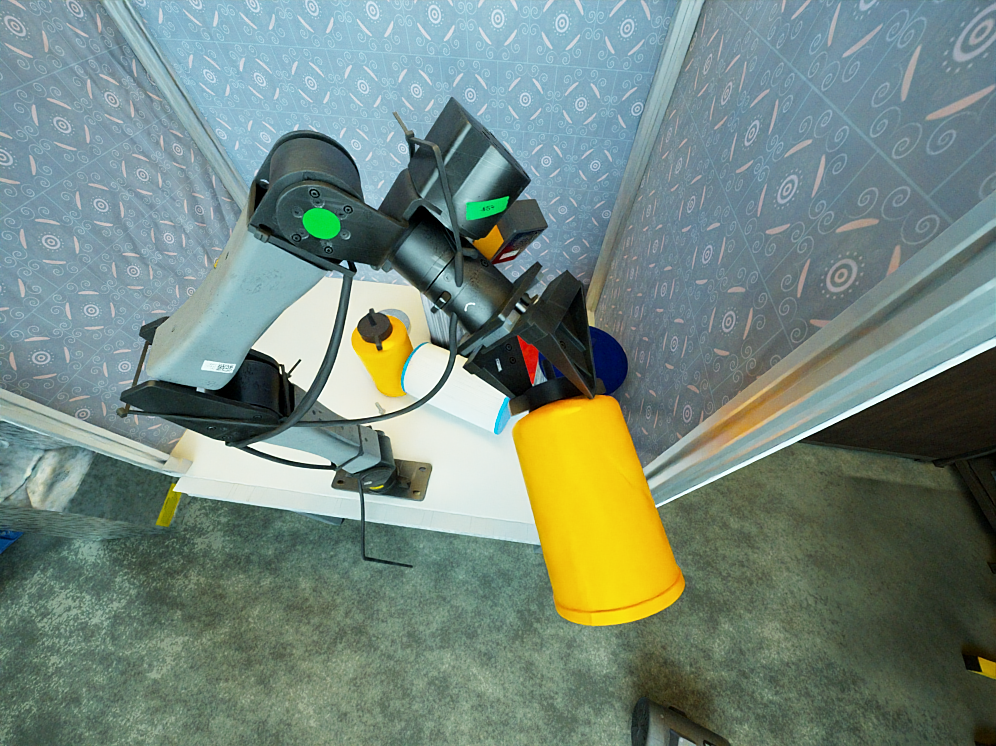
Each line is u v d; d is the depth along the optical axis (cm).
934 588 128.5
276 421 34.8
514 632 118.1
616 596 24.3
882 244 17.4
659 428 42.4
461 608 121.4
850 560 133.2
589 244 79.1
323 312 91.2
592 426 27.7
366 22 50.9
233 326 24.9
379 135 64.3
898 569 131.8
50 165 47.1
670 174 48.5
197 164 67.7
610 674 112.6
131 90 55.3
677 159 46.5
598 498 26.0
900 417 126.7
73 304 51.4
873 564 132.6
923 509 144.7
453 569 128.0
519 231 30.6
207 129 66.0
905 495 147.9
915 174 16.2
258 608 119.5
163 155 61.3
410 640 116.0
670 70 49.7
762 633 119.7
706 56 40.9
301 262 22.7
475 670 112.2
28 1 43.0
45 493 100.4
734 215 31.3
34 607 117.3
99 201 53.1
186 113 62.1
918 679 113.5
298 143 20.5
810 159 22.9
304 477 67.3
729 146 33.4
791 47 25.9
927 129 15.8
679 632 119.3
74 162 49.6
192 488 65.7
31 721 101.8
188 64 58.0
